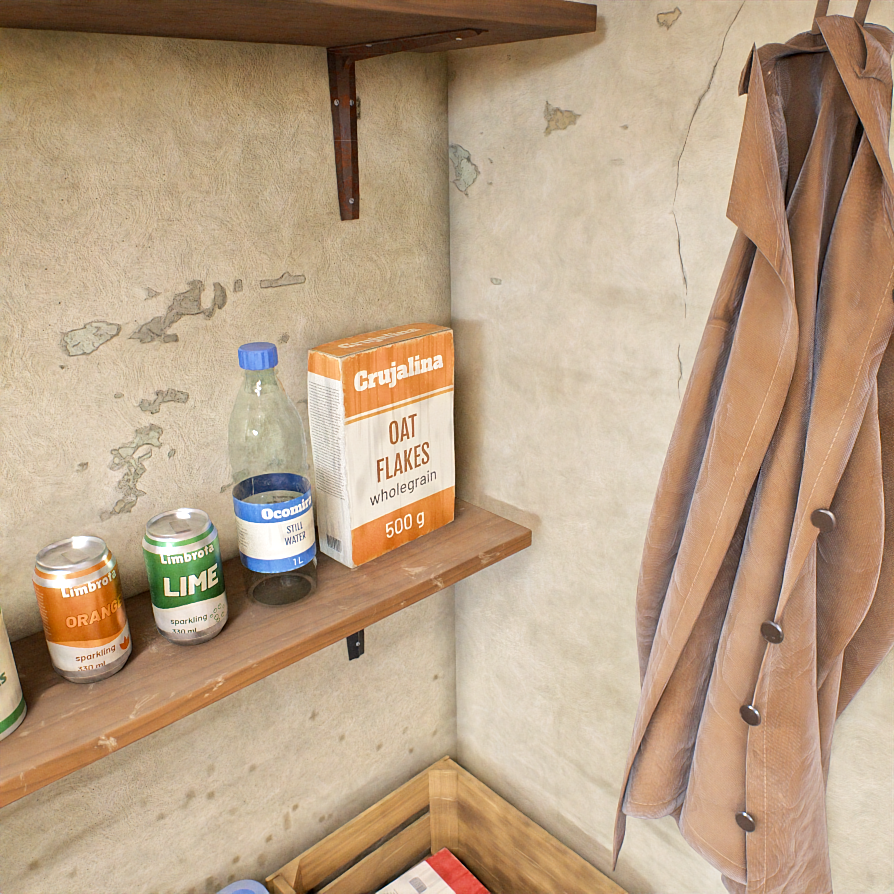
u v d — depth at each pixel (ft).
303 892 3.511
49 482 2.446
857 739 2.513
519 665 3.659
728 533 2.034
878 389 2.076
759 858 2.214
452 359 2.956
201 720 3.061
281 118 2.650
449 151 3.155
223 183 2.574
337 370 2.609
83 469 2.507
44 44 2.140
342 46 2.633
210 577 2.391
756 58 1.720
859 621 2.092
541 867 3.603
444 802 3.976
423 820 3.984
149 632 2.516
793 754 2.128
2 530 2.390
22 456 2.374
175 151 2.445
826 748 2.315
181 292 2.573
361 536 2.848
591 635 3.266
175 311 2.576
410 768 4.000
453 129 3.109
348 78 2.733
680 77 2.384
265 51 2.554
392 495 2.912
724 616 2.234
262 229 2.707
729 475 2.015
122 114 2.317
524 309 3.078
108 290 2.418
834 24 1.672
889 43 1.723
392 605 2.697
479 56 2.922
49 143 2.209
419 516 3.046
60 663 2.241
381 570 2.847
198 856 3.224
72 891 2.871
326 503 2.849
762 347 1.918
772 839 2.195
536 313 3.039
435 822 4.025
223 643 2.454
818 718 2.188
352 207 2.905
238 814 3.310
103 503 2.579
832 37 1.678
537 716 3.658
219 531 2.899
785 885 2.282
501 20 2.148
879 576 2.224
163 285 2.527
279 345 2.867
